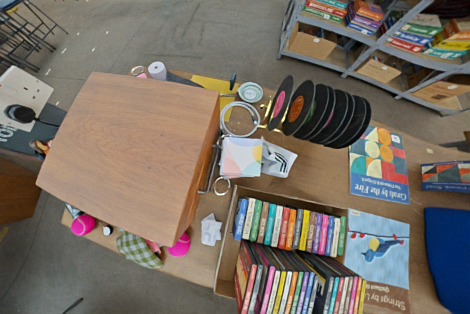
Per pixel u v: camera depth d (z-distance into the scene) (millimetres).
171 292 910
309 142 445
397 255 340
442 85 1034
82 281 906
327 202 396
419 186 399
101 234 375
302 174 419
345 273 234
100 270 937
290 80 315
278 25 1621
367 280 327
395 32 839
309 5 910
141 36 1592
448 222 318
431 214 352
